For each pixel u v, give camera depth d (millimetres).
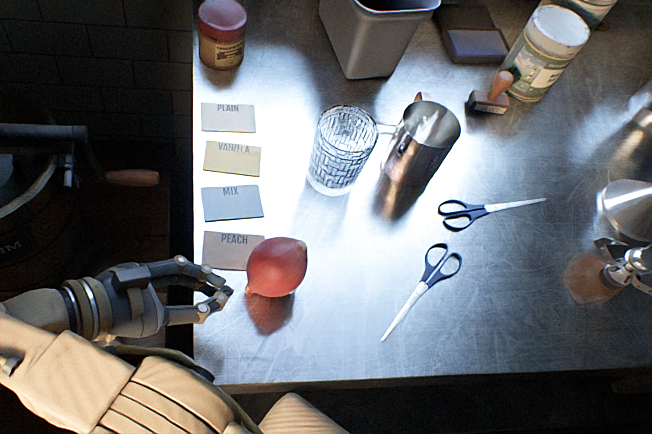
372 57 785
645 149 850
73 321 442
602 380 1436
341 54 816
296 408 561
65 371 300
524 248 723
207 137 732
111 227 1141
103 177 916
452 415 1329
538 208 760
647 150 850
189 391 282
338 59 831
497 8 966
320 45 851
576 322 680
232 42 751
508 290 688
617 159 830
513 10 970
